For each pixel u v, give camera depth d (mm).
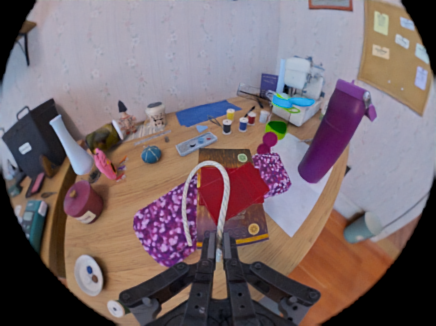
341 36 363
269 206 200
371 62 262
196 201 175
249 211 152
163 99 556
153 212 148
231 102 680
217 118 517
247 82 806
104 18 219
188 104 648
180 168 291
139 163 295
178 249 115
